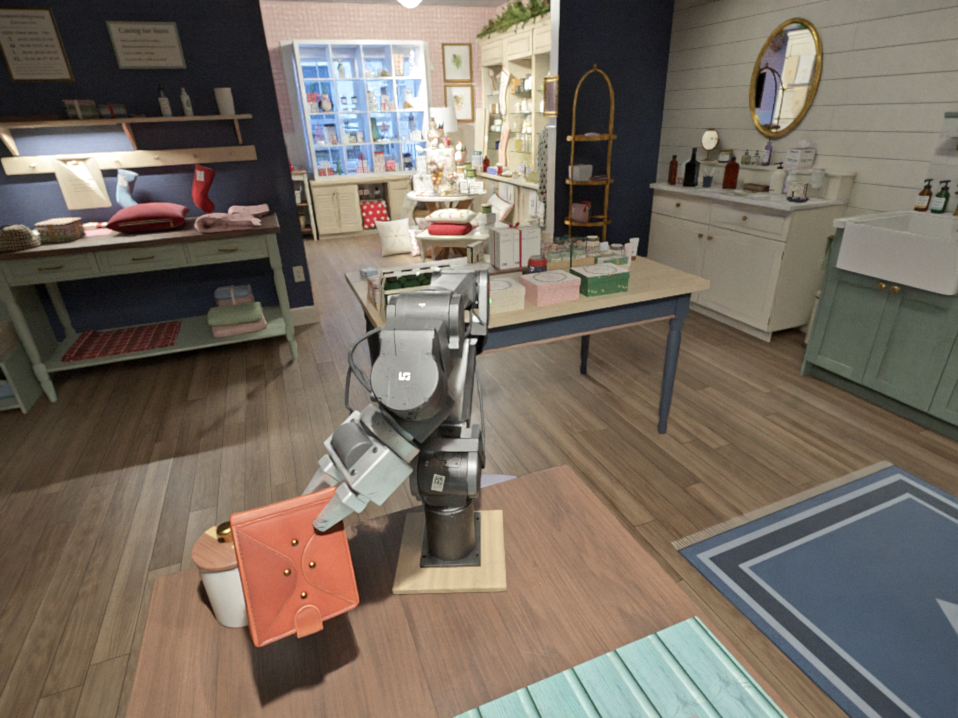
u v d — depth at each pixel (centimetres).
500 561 69.6
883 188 309.7
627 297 213.1
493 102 723.5
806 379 308.7
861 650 156.0
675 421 272.6
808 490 221.1
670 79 447.4
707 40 405.0
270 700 55.0
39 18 297.5
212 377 337.9
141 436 277.0
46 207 332.4
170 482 240.7
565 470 88.2
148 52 320.3
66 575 192.9
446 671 57.2
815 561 186.6
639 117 456.0
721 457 243.6
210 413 296.3
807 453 244.2
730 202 356.4
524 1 642.6
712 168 409.1
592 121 441.9
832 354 292.9
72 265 291.6
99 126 326.4
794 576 181.1
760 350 346.7
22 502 231.4
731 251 362.9
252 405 303.0
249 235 314.1
